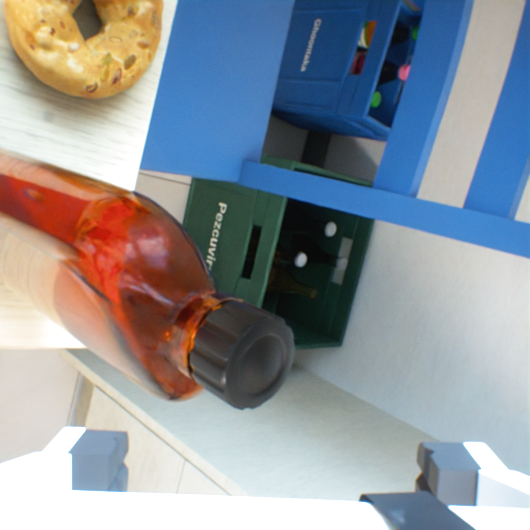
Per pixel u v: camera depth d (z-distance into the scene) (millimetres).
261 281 1176
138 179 1254
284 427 1109
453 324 1258
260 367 185
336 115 1223
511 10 1231
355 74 1203
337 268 1367
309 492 887
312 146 1550
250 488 854
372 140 1439
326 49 1263
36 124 334
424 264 1317
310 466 975
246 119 812
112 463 129
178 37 707
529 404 1140
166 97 718
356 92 1191
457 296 1258
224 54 758
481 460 129
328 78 1248
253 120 821
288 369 198
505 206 611
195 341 187
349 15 1233
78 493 93
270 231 1166
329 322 1434
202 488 902
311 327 1472
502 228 608
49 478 121
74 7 311
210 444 960
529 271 1161
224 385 180
